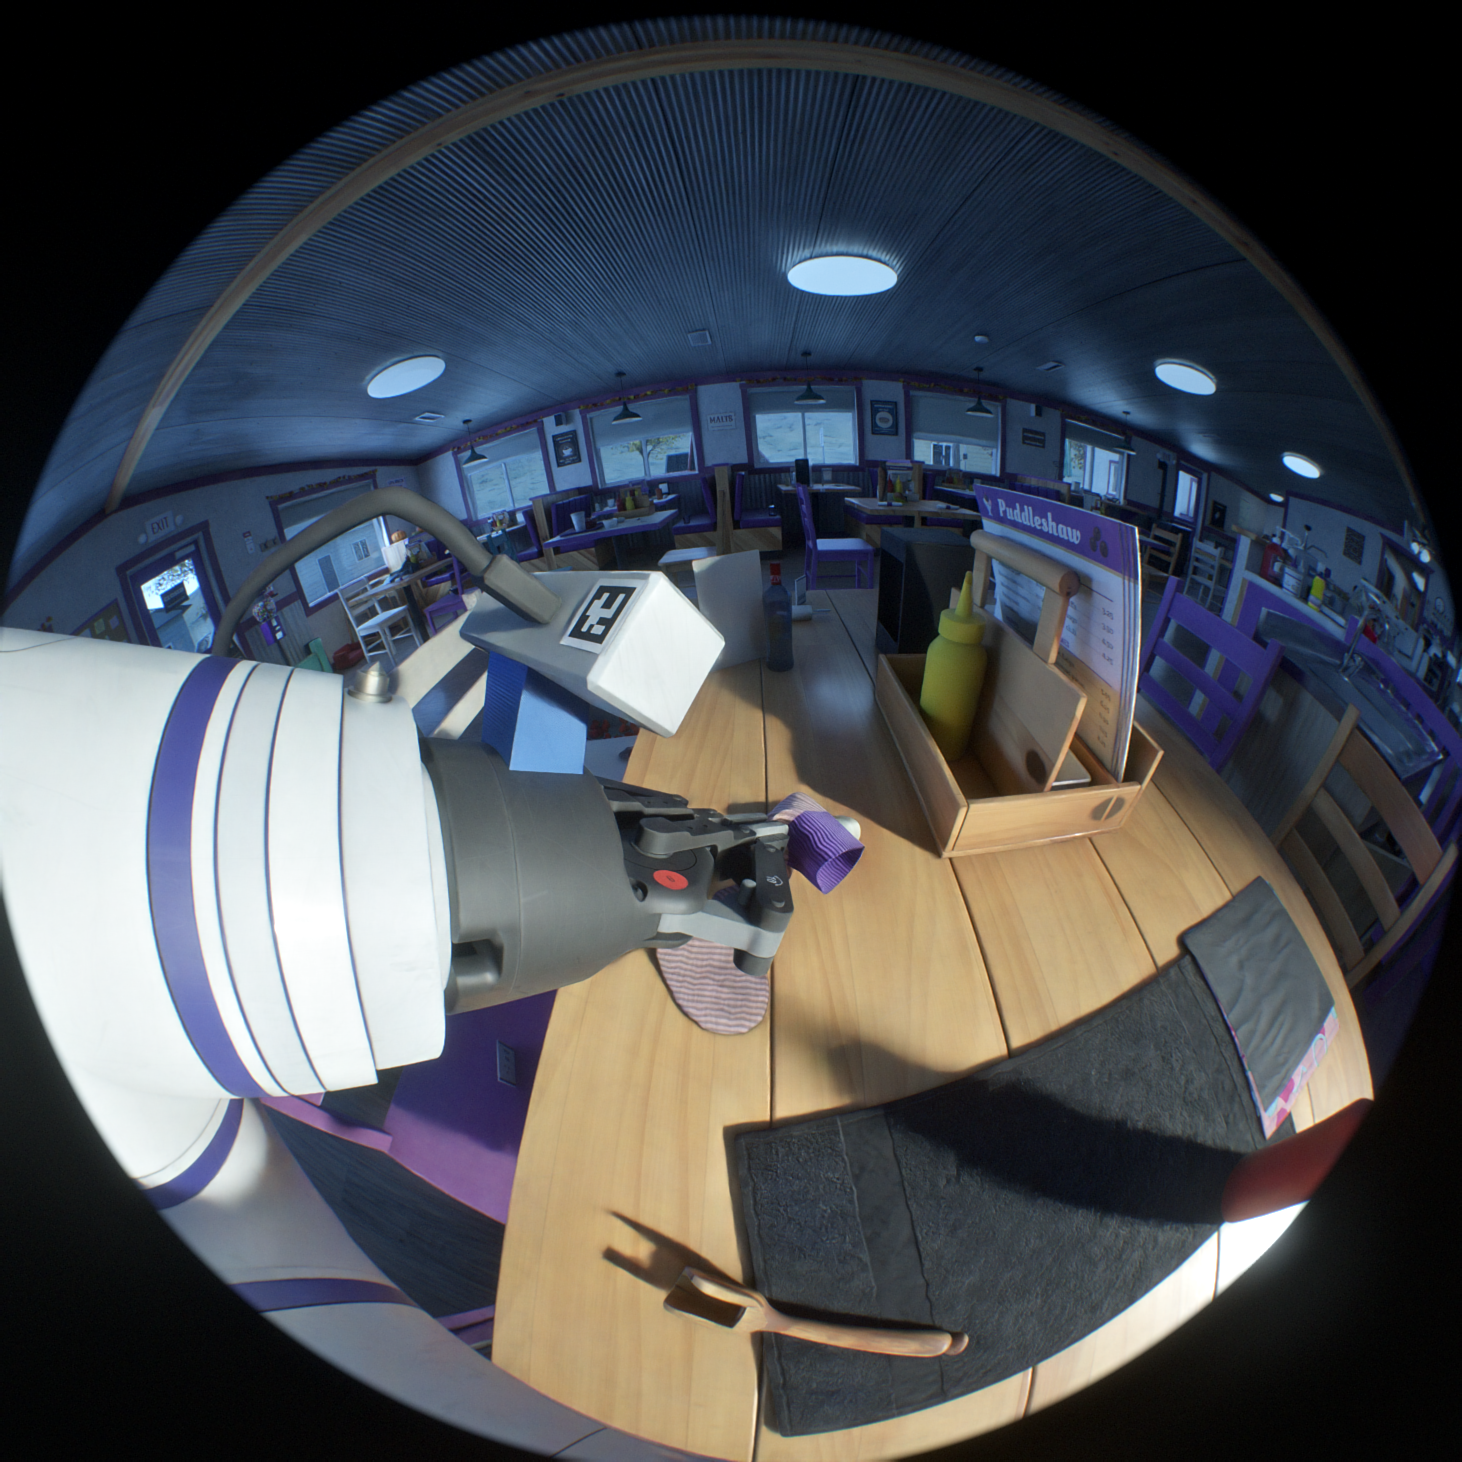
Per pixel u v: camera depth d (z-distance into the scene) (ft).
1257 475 7.647
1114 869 0.904
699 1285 0.307
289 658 9.624
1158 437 10.593
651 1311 0.285
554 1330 0.214
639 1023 0.797
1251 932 0.556
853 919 0.959
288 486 8.064
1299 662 1.149
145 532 3.016
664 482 15.230
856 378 12.489
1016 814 0.953
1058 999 0.682
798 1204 0.462
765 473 15.314
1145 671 2.518
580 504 15.147
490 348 7.109
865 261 4.773
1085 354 6.406
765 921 0.392
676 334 8.875
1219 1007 0.466
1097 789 0.905
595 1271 0.350
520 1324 0.208
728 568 1.839
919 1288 0.271
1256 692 1.358
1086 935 0.782
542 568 14.412
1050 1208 0.320
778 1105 0.636
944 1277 0.277
